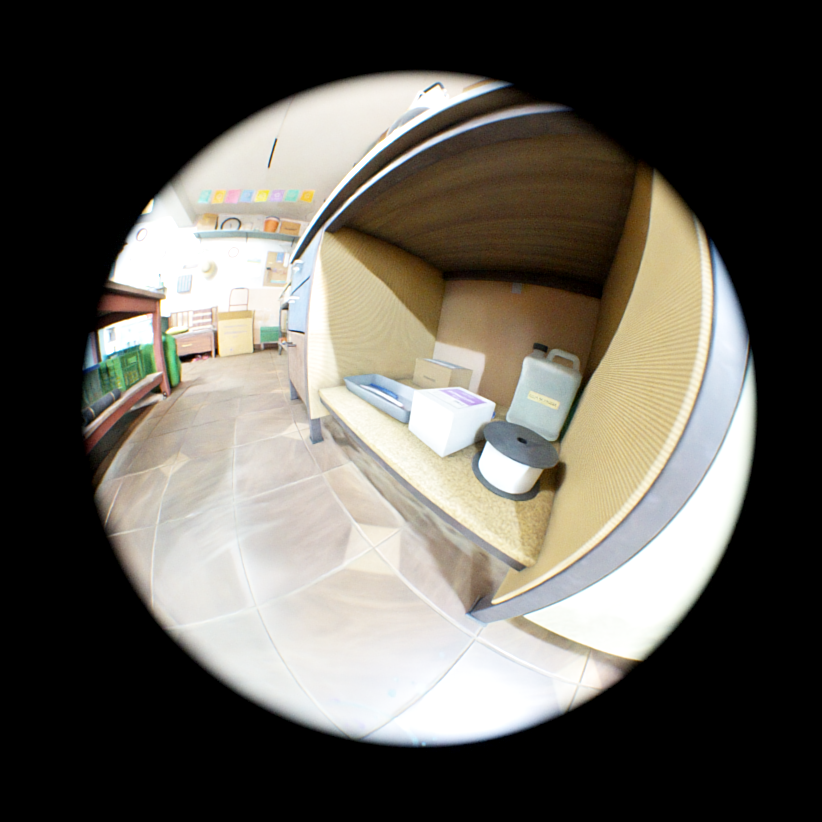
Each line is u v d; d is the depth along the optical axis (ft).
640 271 0.262
